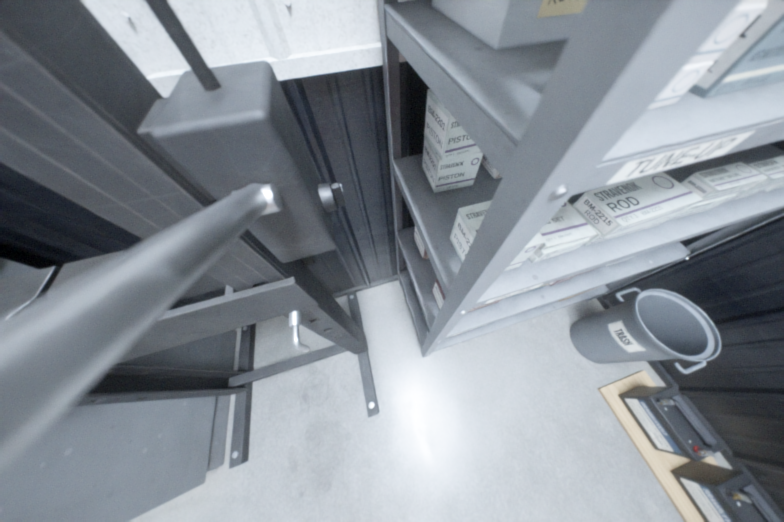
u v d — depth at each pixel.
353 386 1.057
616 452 0.911
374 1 0.374
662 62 0.089
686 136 0.151
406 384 1.056
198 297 0.903
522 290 0.419
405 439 0.949
